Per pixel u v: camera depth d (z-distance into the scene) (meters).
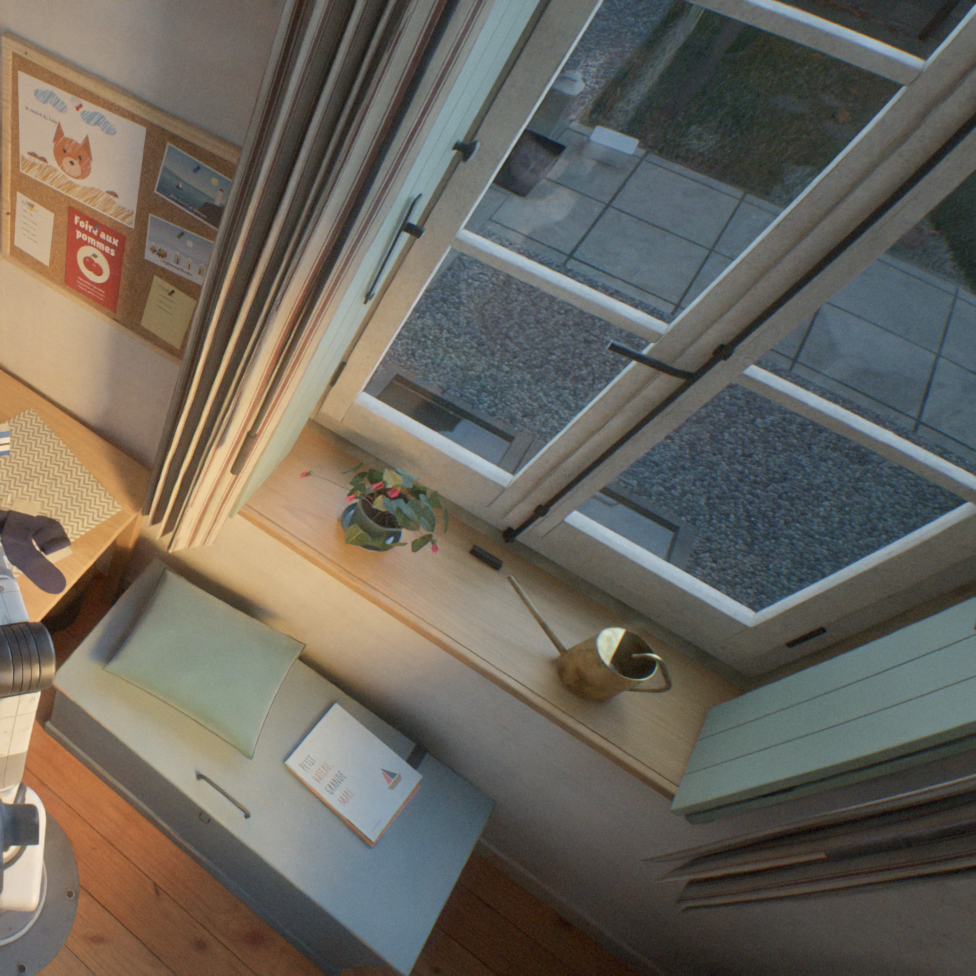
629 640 1.676
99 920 2.184
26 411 2.157
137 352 1.843
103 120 1.456
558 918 2.220
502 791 2.041
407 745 1.963
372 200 1.068
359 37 0.923
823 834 1.301
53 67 1.446
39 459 2.075
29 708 1.192
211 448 1.540
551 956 2.172
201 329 1.419
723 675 1.756
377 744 1.944
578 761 1.776
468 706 1.903
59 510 1.995
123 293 1.724
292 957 2.153
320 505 1.952
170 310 1.660
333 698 2.019
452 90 1.023
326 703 2.012
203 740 1.955
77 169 1.576
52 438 2.112
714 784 1.519
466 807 1.892
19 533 1.944
